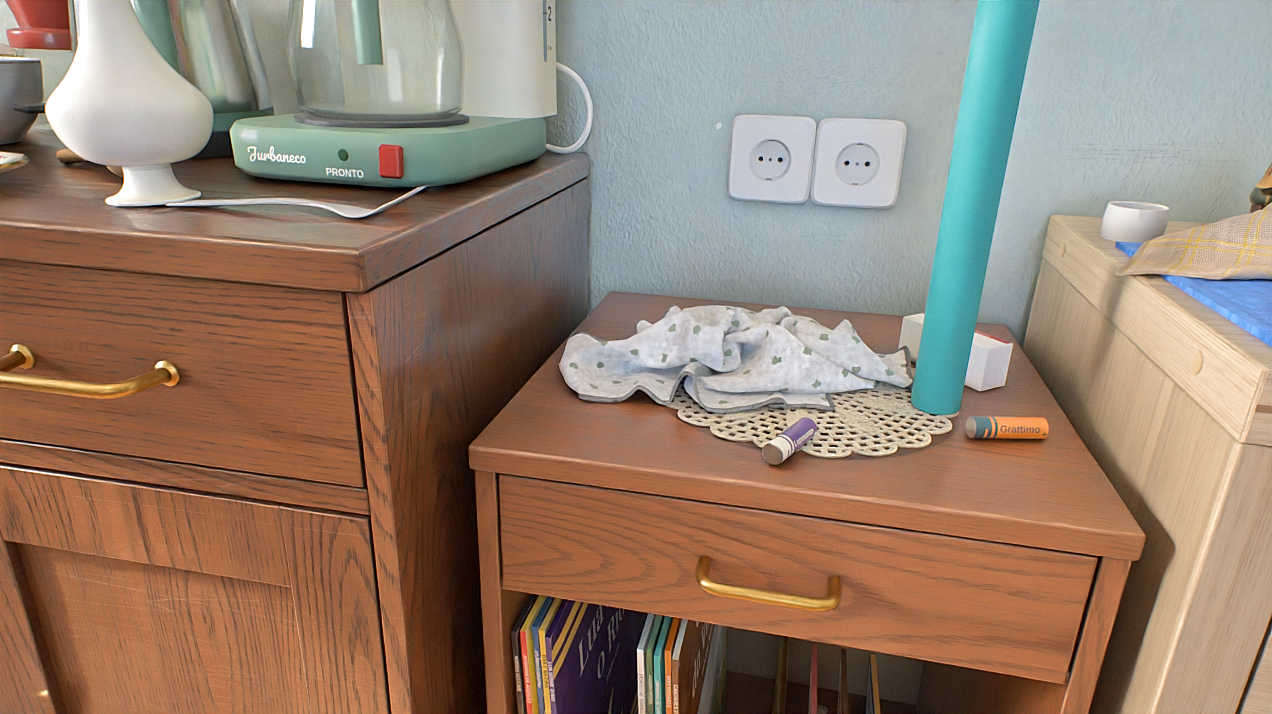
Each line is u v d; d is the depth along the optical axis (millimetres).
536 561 538
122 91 460
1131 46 697
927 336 560
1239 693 438
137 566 554
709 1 756
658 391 588
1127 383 528
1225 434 406
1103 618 464
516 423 545
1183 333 458
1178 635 434
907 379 613
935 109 747
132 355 480
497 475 526
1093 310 602
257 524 506
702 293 858
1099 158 732
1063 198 750
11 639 597
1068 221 702
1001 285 789
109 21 465
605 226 856
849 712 931
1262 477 395
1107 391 559
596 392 585
